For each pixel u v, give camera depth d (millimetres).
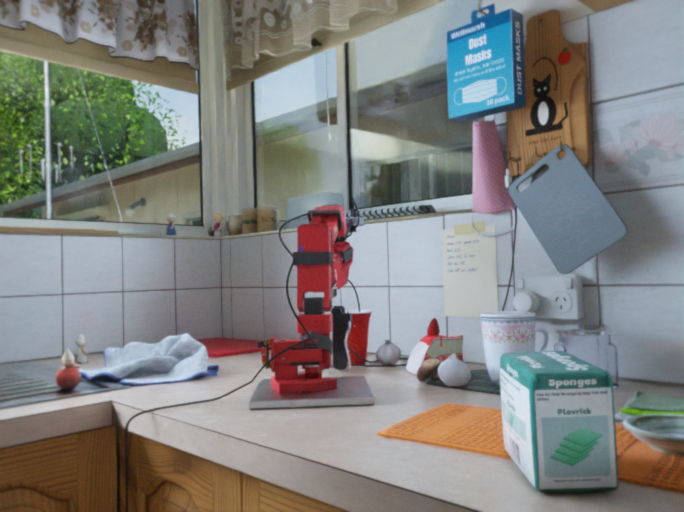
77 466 914
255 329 1701
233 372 1166
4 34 1412
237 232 1842
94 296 1546
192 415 813
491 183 1123
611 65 1002
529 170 1044
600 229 957
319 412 809
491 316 937
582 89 1021
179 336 1234
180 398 930
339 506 576
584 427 488
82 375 1161
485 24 1071
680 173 929
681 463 558
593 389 490
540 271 1090
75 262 1516
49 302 1468
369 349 1389
